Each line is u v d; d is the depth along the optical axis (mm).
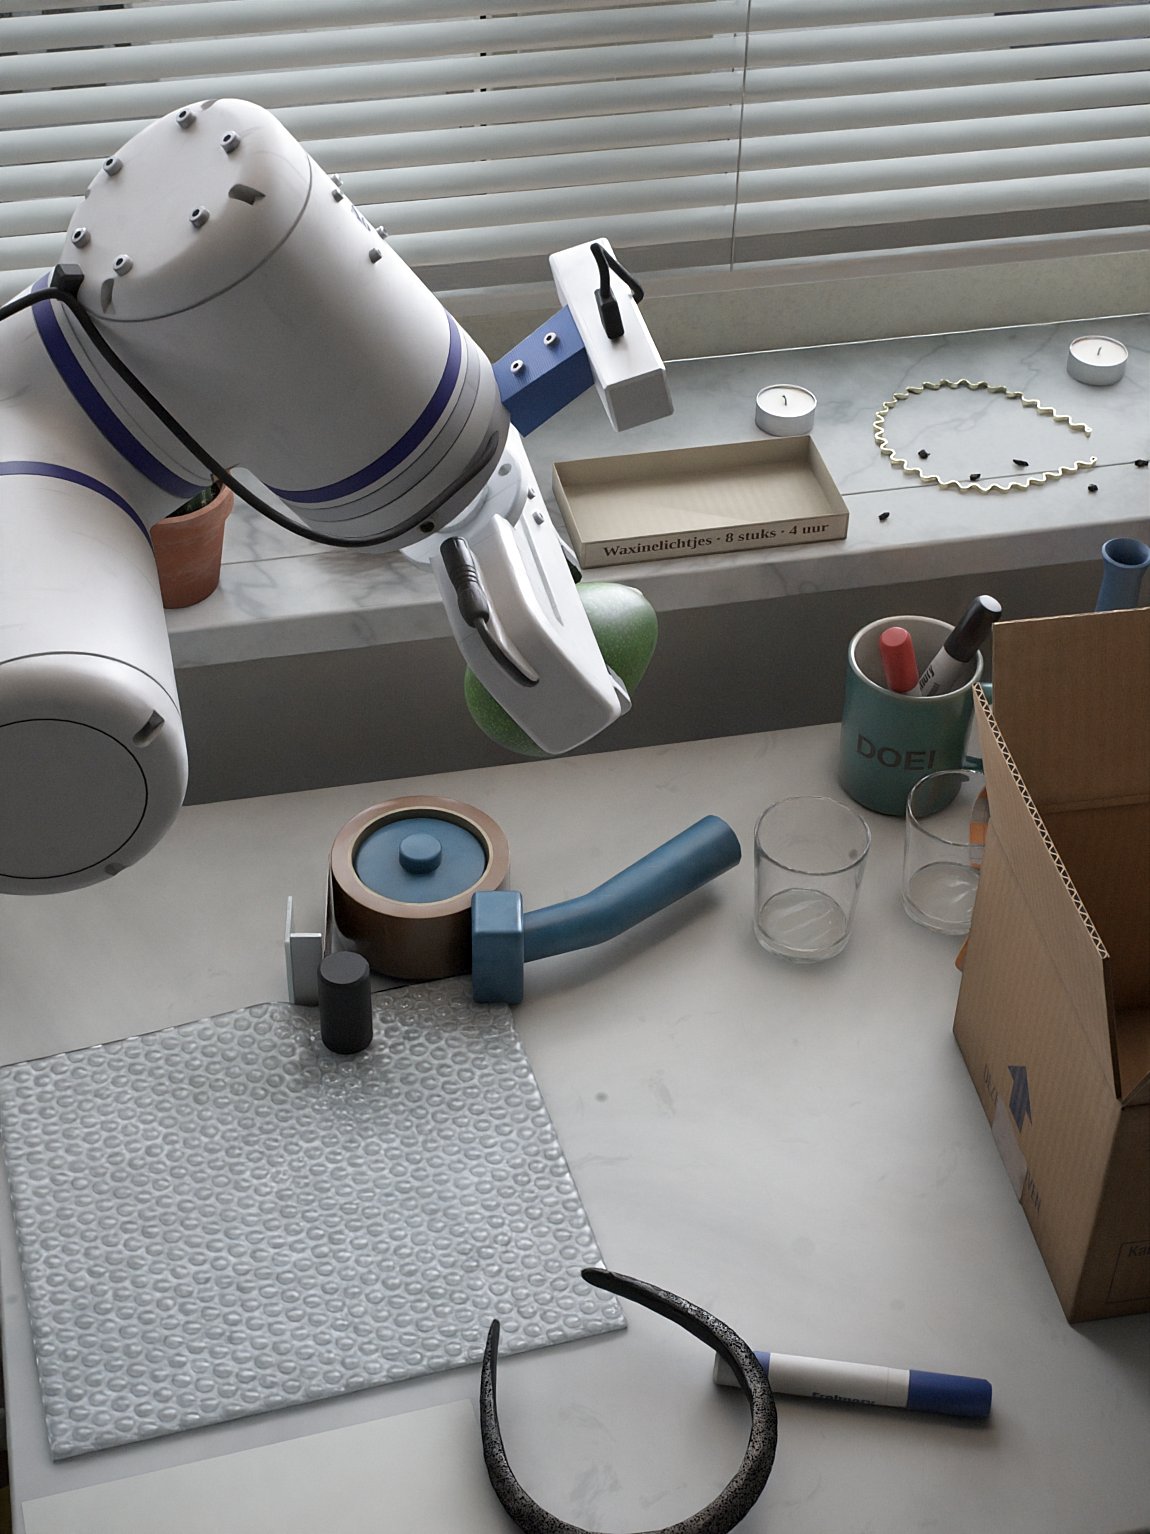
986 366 1663
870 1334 1223
